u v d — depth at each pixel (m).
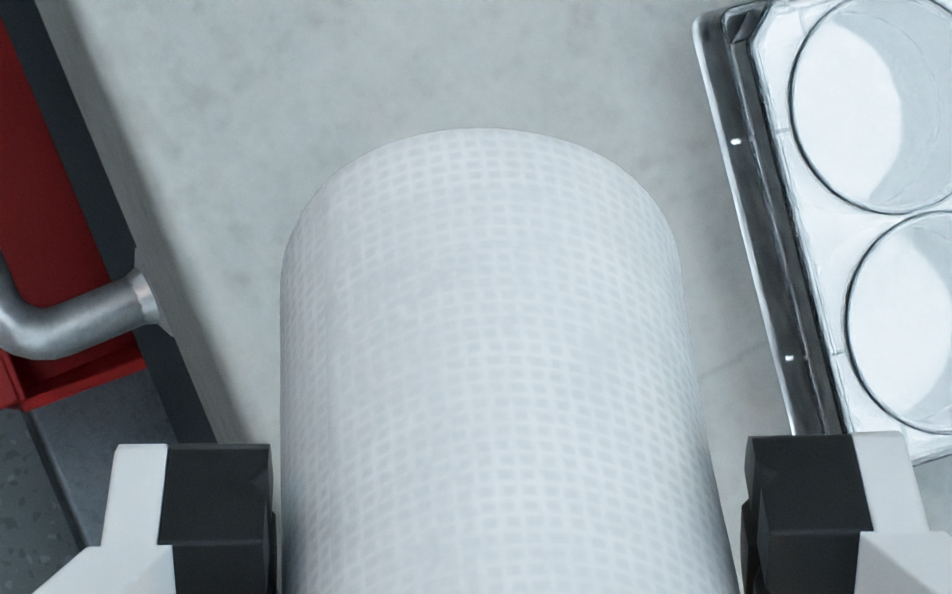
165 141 0.437
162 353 0.594
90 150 0.577
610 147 0.461
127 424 0.978
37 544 1.265
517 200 0.272
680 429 0.257
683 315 0.281
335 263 0.274
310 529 0.251
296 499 0.257
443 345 0.255
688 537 0.244
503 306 0.259
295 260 0.284
